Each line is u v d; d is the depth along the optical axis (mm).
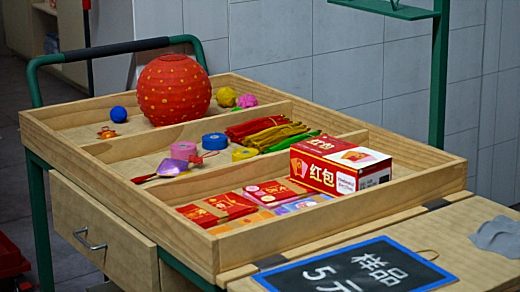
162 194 1688
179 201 1716
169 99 2085
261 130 2079
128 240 1662
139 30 2351
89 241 1829
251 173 1812
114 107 2206
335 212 1582
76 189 1850
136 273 1661
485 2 3189
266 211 1660
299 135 1992
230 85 2443
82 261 3106
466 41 3173
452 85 3179
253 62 2603
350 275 1432
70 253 3165
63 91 5203
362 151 1750
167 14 2393
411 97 3059
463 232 1602
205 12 2467
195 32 2462
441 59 1801
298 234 1538
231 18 2519
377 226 1627
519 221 1603
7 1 5853
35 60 2163
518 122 3486
